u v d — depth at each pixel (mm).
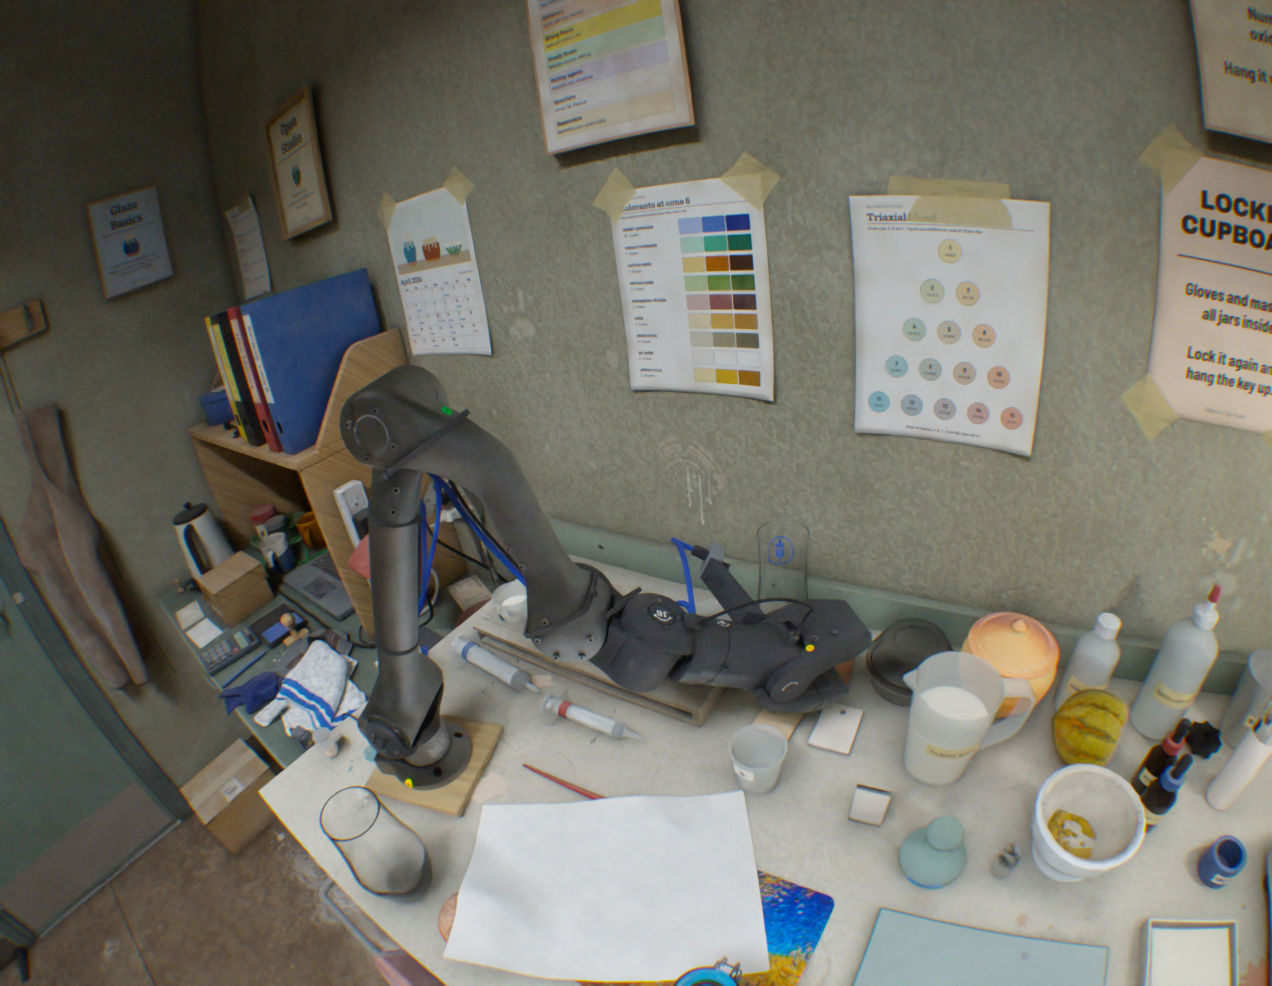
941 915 392
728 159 600
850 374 646
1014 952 329
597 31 569
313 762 643
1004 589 646
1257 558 421
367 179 927
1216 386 400
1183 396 428
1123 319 441
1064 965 298
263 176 1121
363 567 858
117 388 1183
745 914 437
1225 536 443
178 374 1345
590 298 795
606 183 694
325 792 598
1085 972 282
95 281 1056
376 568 475
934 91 446
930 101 453
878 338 606
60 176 869
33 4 554
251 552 1530
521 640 798
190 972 896
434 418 397
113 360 1157
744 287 667
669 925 437
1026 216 454
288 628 1092
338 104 879
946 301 546
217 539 1362
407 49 741
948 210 499
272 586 1333
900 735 596
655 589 925
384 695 547
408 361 1092
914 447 641
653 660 475
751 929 422
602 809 564
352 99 855
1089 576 571
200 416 1431
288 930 1094
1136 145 355
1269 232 298
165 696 1375
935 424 613
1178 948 252
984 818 471
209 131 1198
